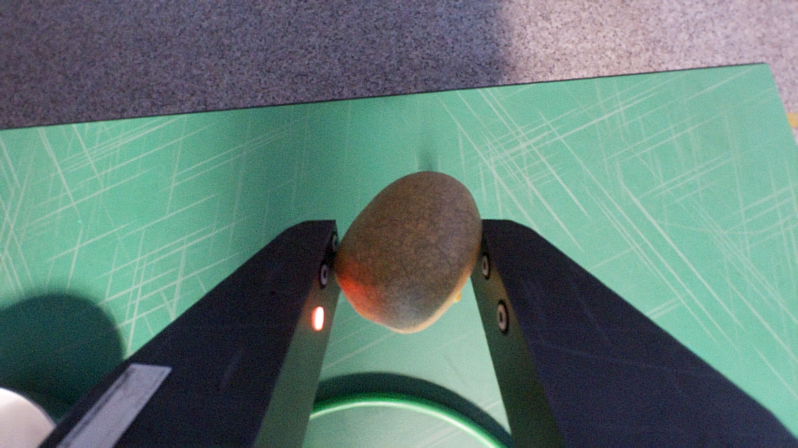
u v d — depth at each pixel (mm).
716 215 194
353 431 178
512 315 67
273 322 66
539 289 71
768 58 1053
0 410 178
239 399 52
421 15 1137
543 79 1069
